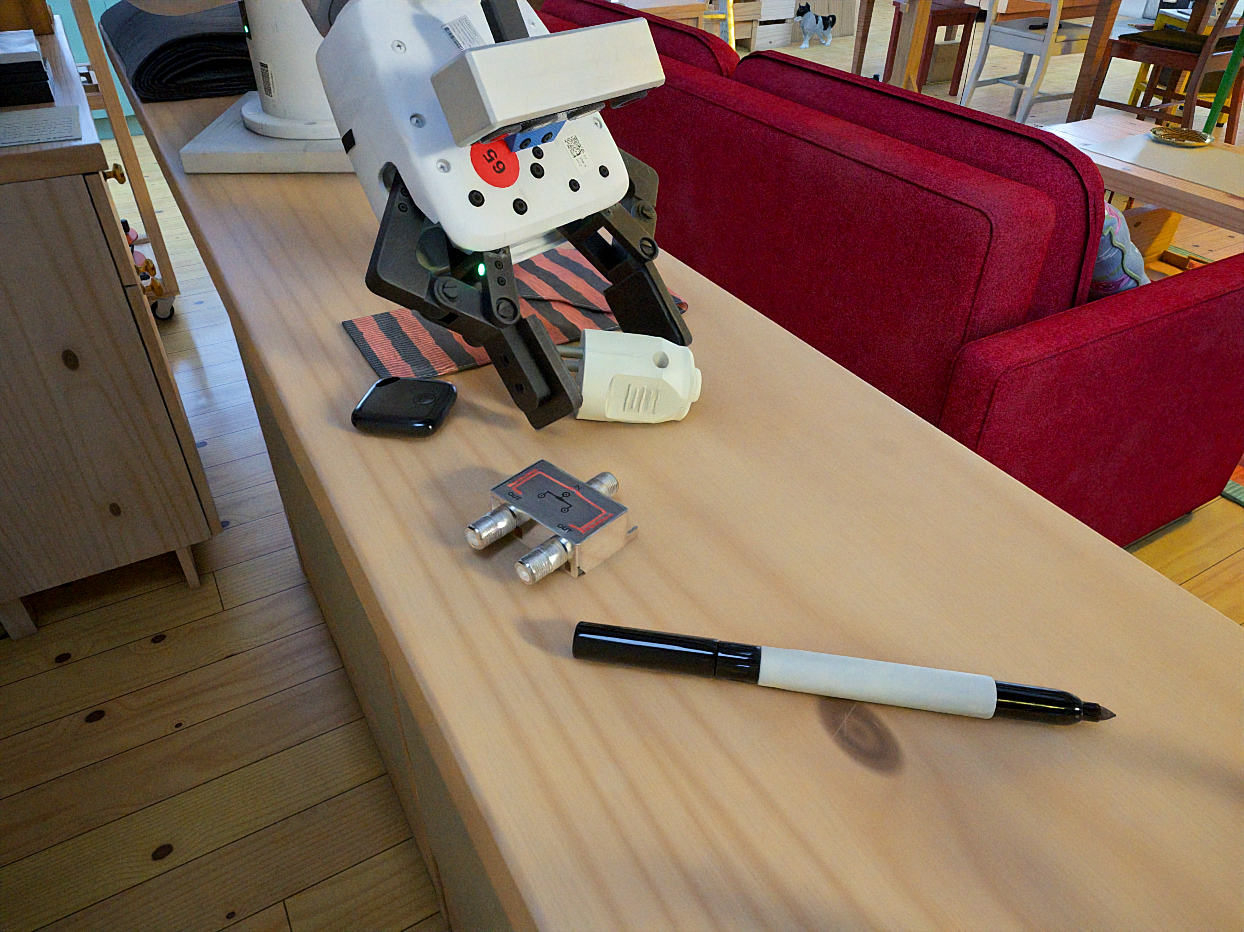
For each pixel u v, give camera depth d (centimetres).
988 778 23.2
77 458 137.6
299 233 53.3
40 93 132.0
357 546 30.4
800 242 144.8
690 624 27.6
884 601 28.5
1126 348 125.1
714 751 23.8
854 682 24.6
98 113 374.2
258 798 126.6
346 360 40.8
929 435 36.5
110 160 361.9
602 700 25.1
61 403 132.1
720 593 28.7
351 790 127.9
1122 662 26.6
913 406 133.7
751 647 25.4
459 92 28.4
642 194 39.2
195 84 77.9
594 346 34.9
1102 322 122.8
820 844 21.6
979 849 21.6
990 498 33.1
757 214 152.4
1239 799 22.9
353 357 41.0
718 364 41.0
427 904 114.5
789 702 25.2
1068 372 120.0
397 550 30.2
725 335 43.4
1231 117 382.1
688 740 24.1
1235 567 170.3
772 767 23.4
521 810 22.3
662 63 176.3
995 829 22.0
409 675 26.9
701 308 45.8
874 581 29.3
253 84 80.2
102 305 127.9
